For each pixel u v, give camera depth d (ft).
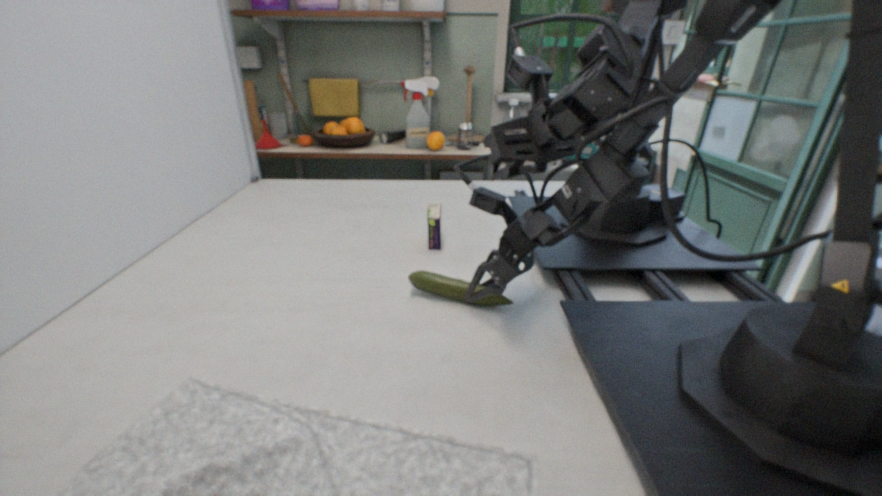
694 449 1.189
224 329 1.872
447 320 1.950
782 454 1.144
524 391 1.543
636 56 1.474
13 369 1.625
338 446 1.305
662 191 1.289
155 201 2.635
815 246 6.207
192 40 3.022
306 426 1.348
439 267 2.435
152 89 2.600
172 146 2.801
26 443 1.320
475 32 4.989
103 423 1.393
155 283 2.238
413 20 4.740
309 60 5.171
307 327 1.891
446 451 1.292
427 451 1.291
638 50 1.498
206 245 2.683
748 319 1.336
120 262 2.345
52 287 1.930
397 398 1.506
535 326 1.913
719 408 1.292
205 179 3.204
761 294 2.007
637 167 1.520
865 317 1.044
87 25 2.113
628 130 1.441
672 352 1.578
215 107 3.342
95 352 1.721
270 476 1.183
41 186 1.872
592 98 1.384
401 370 1.639
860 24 0.962
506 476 1.217
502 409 1.463
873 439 1.142
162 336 1.822
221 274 2.335
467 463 1.255
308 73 5.240
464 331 1.874
